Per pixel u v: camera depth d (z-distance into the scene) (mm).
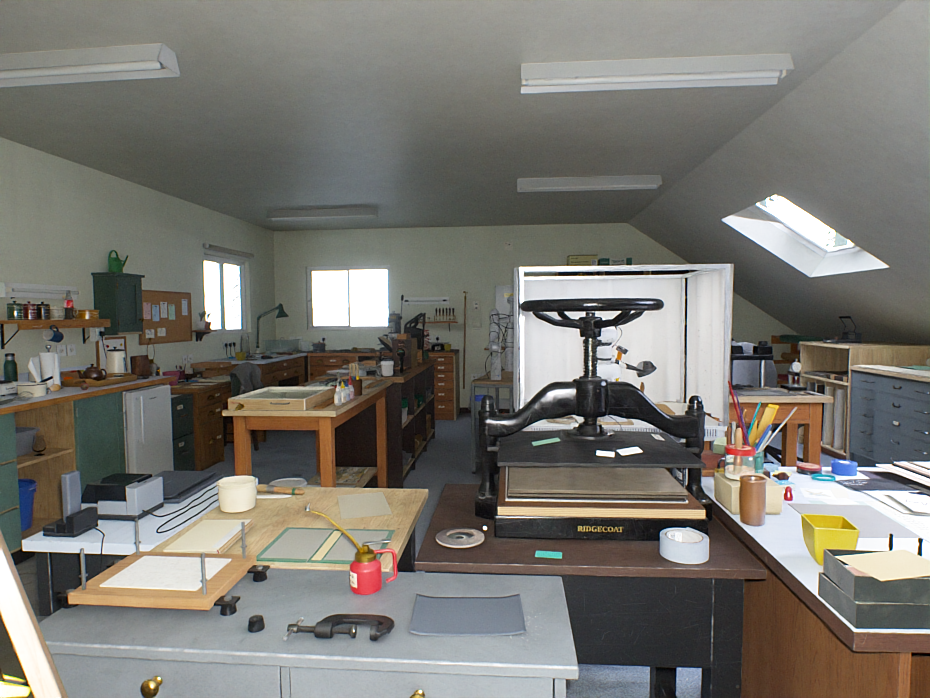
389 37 2511
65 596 1189
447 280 8031
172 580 1221
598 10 2300
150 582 1211
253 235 7566
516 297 2893
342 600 1224
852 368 4976
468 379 8082
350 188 5509
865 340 6244
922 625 966
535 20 2376
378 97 3209
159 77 2675
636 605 1348
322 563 1409
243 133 3808
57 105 3244
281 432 6851
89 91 3052
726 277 2781
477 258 7980
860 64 2666
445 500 1819
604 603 1354
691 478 1643
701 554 1337
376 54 2675
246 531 1618
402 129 3770
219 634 1093
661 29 2457
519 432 1828
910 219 3588
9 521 3071
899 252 4050
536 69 2769
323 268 8220
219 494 1780
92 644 1060
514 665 993
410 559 1920
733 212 5223
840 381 5263
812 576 1174
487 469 1687
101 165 4546
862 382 4855
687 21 2389
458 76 2936
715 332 3064
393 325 7821
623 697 2055
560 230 7865
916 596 961
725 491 1582
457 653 1027
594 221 7634
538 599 1221
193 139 3919
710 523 1593
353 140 3996
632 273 7804
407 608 1188
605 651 1360
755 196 4643
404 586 1286
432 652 1031
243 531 1334
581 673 2198
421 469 5155
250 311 7472
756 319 7712
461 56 2706
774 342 7381
